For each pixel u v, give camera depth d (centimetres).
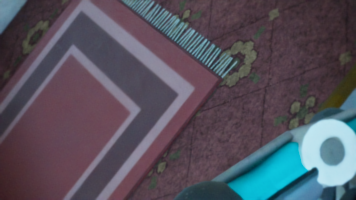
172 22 204.3
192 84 188.3
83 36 224.3
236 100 178.3
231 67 183.5
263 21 184.5
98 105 206.1
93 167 196.2
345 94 160.3
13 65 241.1
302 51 173.0
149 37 206.1
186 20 201.3
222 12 194.5
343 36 167.8
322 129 16.4
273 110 170.4
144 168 185.2
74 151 203.5
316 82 166.7
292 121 165.9
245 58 182.6
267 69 176.9
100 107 205.2
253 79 178.1
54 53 229.2
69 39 227.8
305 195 16.2
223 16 193.6
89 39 221.8
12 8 253.1
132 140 192.1
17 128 223.5
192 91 187.2
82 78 215.5
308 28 175.0
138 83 200.4
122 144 193.6
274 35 180.3
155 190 180.8
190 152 179.6
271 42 179.9
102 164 194.7
